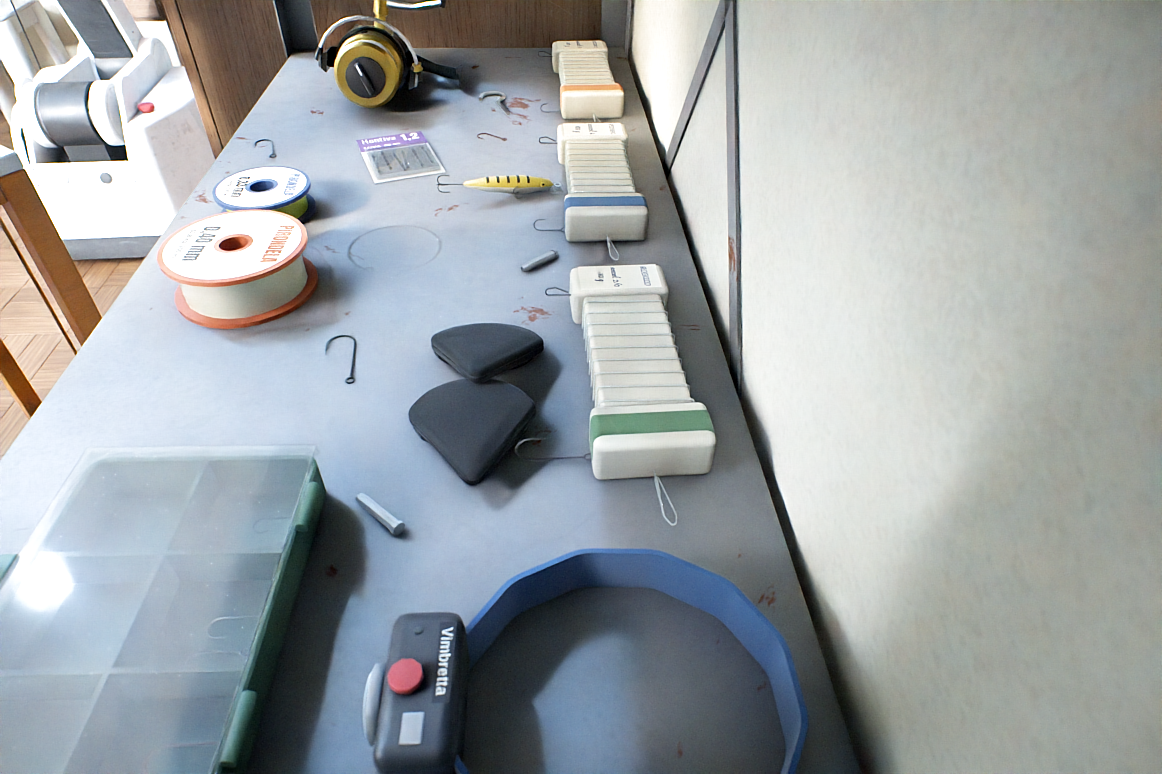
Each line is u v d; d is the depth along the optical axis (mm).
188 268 443
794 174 336
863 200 267
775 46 357
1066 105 164
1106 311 154
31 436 384
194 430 389
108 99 1833
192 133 2022
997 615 195
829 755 269
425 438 372
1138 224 146
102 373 422
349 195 588
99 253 1972
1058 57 166
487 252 527
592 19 896
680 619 310
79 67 2010
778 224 360
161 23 2702
